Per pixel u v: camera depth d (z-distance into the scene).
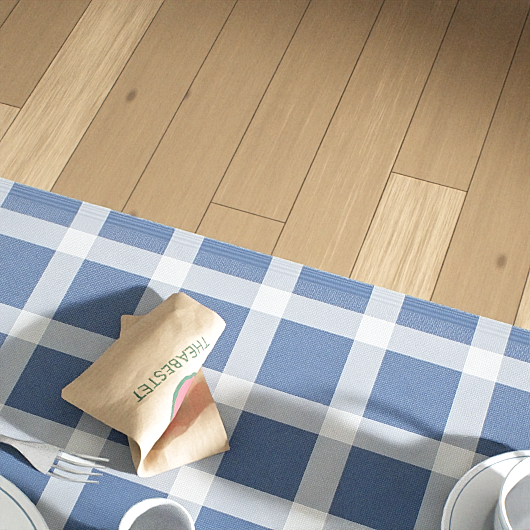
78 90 2.039
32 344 0.826
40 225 0.886
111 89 2.039
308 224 1.859
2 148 1.966
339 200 1.885
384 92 2.019
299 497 0.755
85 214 0.890
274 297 0.843
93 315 0.839
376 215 1.866
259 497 0.756
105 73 2.061
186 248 0.870
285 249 1.832
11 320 0.838
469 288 1.781
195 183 1.913
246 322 0.832
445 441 0.775
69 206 0.894
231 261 0.862
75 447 0.780
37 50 2.098
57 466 0.771
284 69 2.057
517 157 1.929
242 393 0.800
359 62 2.062
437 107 1.997
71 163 1.943
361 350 0.816
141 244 0.873
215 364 0.813
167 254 0.867
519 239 1.832
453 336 0.821
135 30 2.122
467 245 1.828
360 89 2.025
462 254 1.818
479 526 0.728
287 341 0.822
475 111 1.989
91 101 2.023
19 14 2.153
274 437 0.780
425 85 2.027
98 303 0.844
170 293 0.848
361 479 0.761
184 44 2.098
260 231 1.853
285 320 0.832
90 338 0.828
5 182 0.909
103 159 1.947
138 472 0.758
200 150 1.953
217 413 0.776
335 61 2.065
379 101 2.008
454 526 0.724
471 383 0.799
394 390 0.798
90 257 0.868
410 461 0.768
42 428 0.788
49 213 0.892
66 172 1.932
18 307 0.844
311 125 1.980
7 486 0.743
